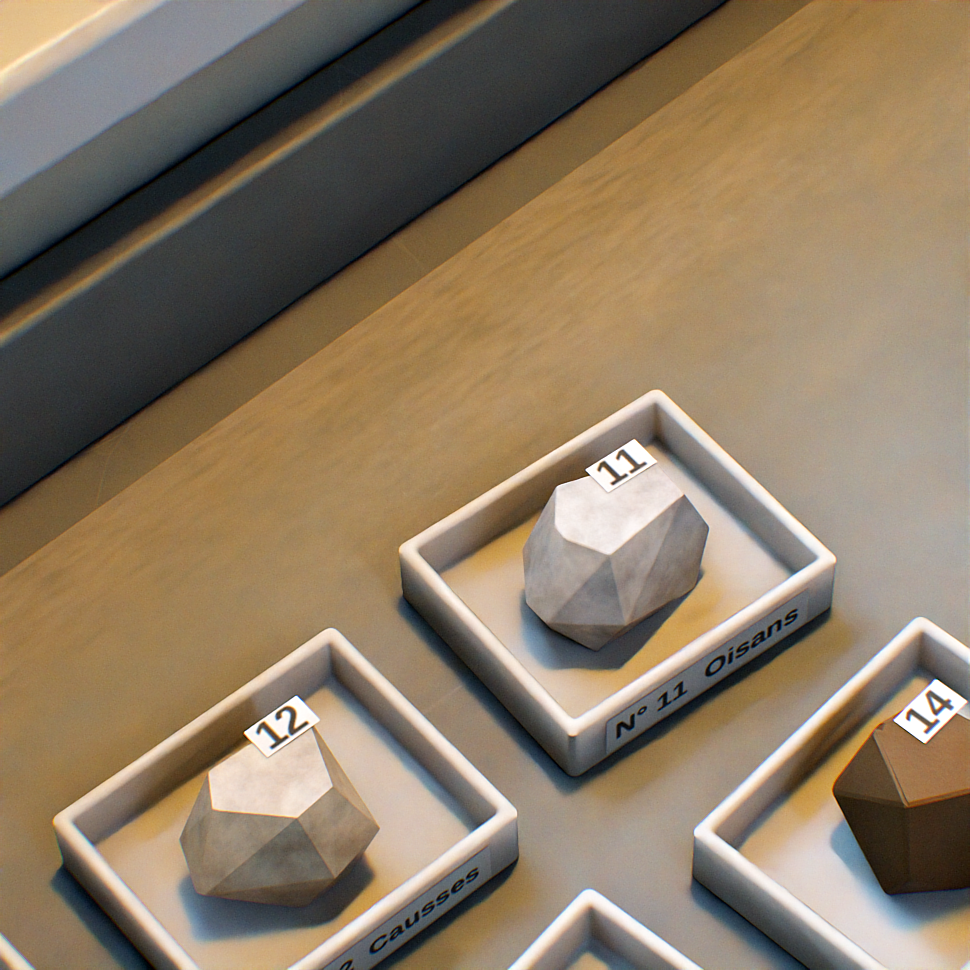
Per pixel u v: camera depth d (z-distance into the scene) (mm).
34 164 541
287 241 606
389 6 611
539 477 573
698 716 554
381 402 605
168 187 582
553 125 653
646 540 544
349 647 547
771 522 566
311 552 581
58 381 578
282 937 523
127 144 576
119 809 535
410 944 526
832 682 558
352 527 585
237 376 610
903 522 581
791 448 594
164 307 589
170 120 581
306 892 521
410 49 605
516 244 630
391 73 601
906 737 510
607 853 536
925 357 608
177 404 606
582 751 540
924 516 582
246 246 597
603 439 579
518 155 647
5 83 524
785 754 530
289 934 523
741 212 635
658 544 547
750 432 597
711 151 646
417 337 615
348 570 578
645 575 548
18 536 586
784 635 562
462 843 520
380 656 565
